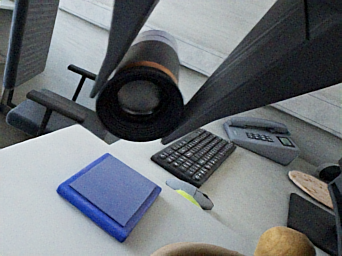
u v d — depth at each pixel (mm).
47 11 1288
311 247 205
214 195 715
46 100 1106
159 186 332
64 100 1575
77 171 328
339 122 1022
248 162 953
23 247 224
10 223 239
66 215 266
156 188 326
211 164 797
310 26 98
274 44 110
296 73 100
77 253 234
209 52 1230
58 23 1755
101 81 144
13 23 1124
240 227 635
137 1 111
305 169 1057
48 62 1879
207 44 1269
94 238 253
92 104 1735
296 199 798
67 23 1713
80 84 1608
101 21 1519
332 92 1048
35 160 322
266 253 217
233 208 691
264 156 1031
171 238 282
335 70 94
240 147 1048
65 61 1789
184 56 1298
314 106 1054
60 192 283
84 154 362
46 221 253
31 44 1260
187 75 1352
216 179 788
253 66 113
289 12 117
